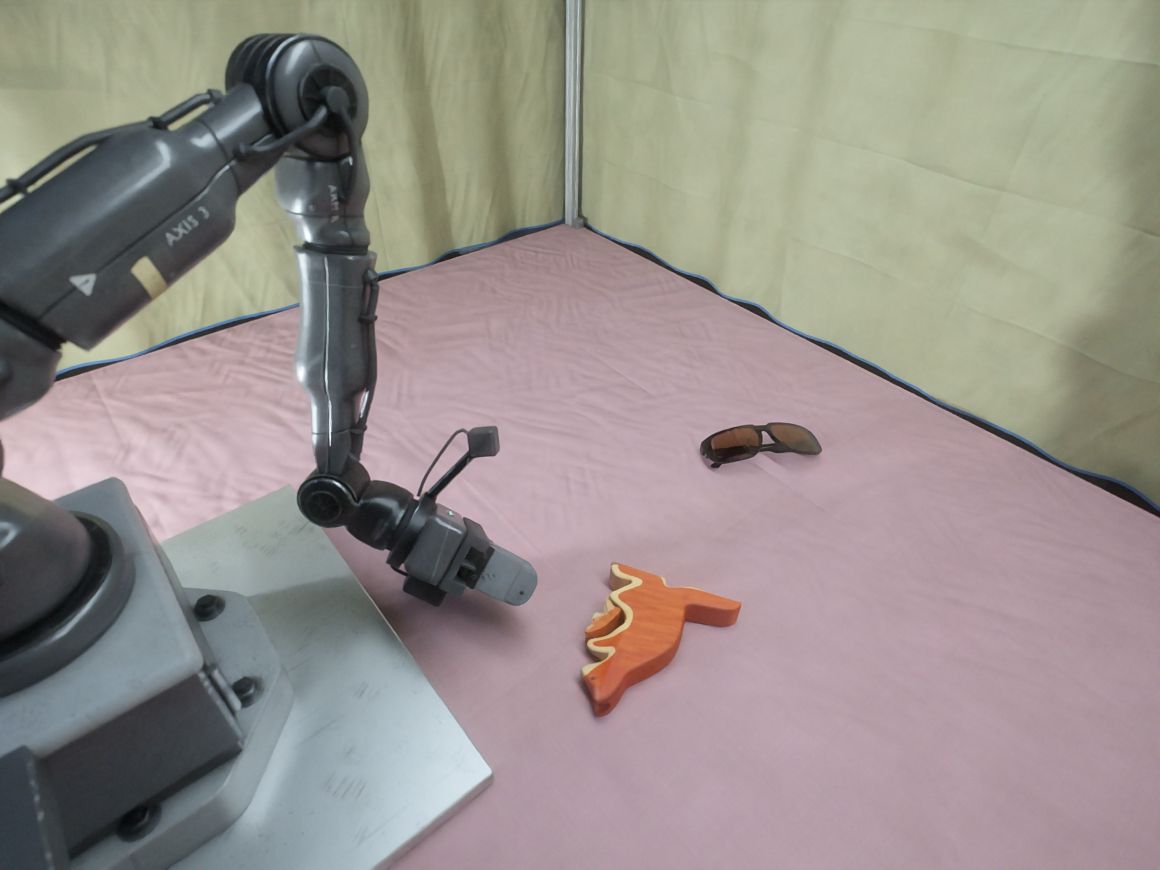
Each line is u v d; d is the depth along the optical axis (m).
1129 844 0.508
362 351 0.504
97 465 0.797
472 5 1.047
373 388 0.515
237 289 1.033
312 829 0.485
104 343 0.944
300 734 0.538
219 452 0.820
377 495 0.549
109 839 0.437
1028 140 0.734
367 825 0.488
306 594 0.641
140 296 0.376
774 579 0.692
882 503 0.782
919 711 0.586
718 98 1.027
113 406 0.884
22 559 0.362
